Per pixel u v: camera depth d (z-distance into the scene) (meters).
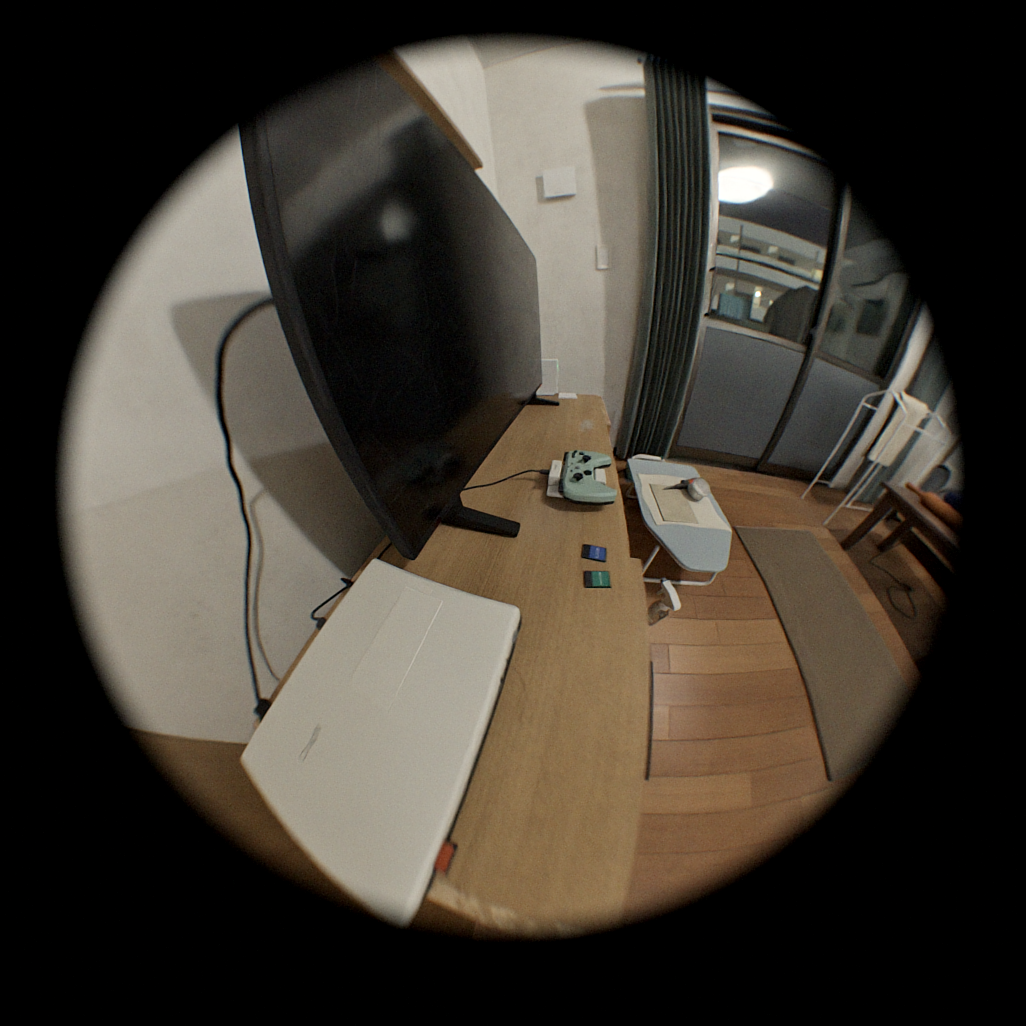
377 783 0.065
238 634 0.143
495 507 0.374
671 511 0.637
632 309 0.800
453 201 0.148
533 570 0.270
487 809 0.075
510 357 0.444
